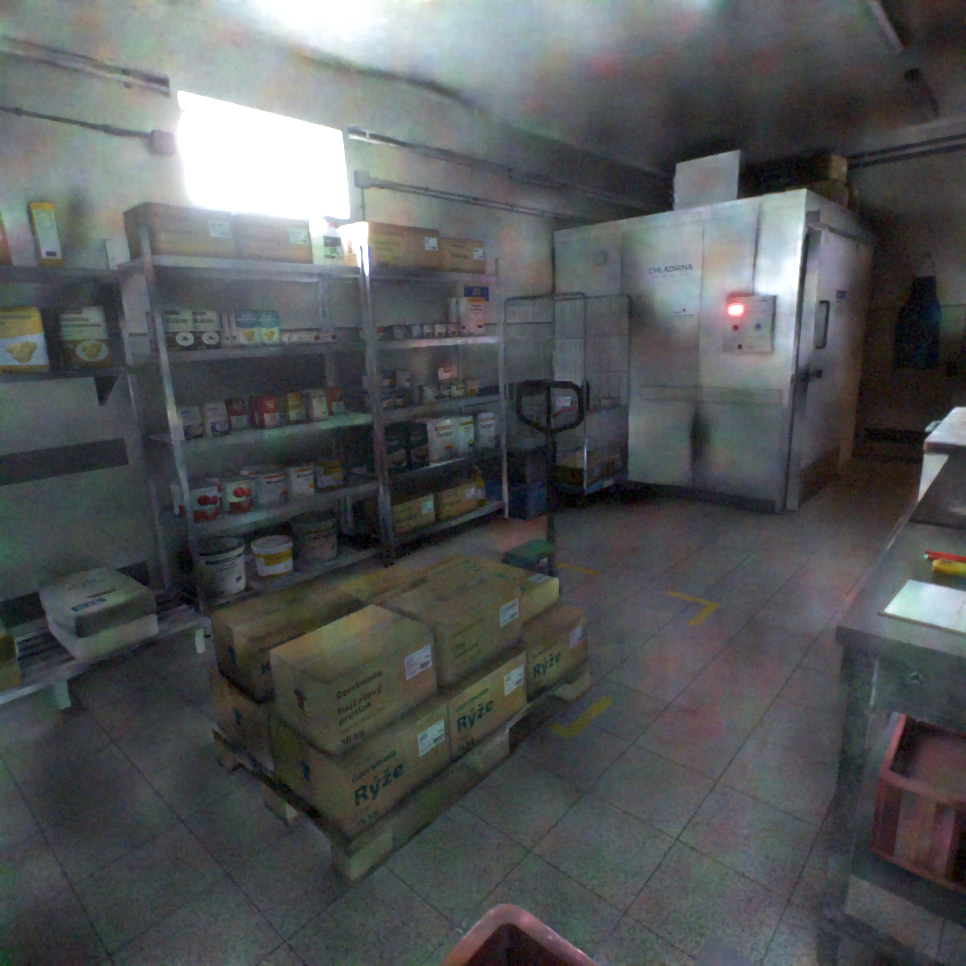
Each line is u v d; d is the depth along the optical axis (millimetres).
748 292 4516
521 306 5347
